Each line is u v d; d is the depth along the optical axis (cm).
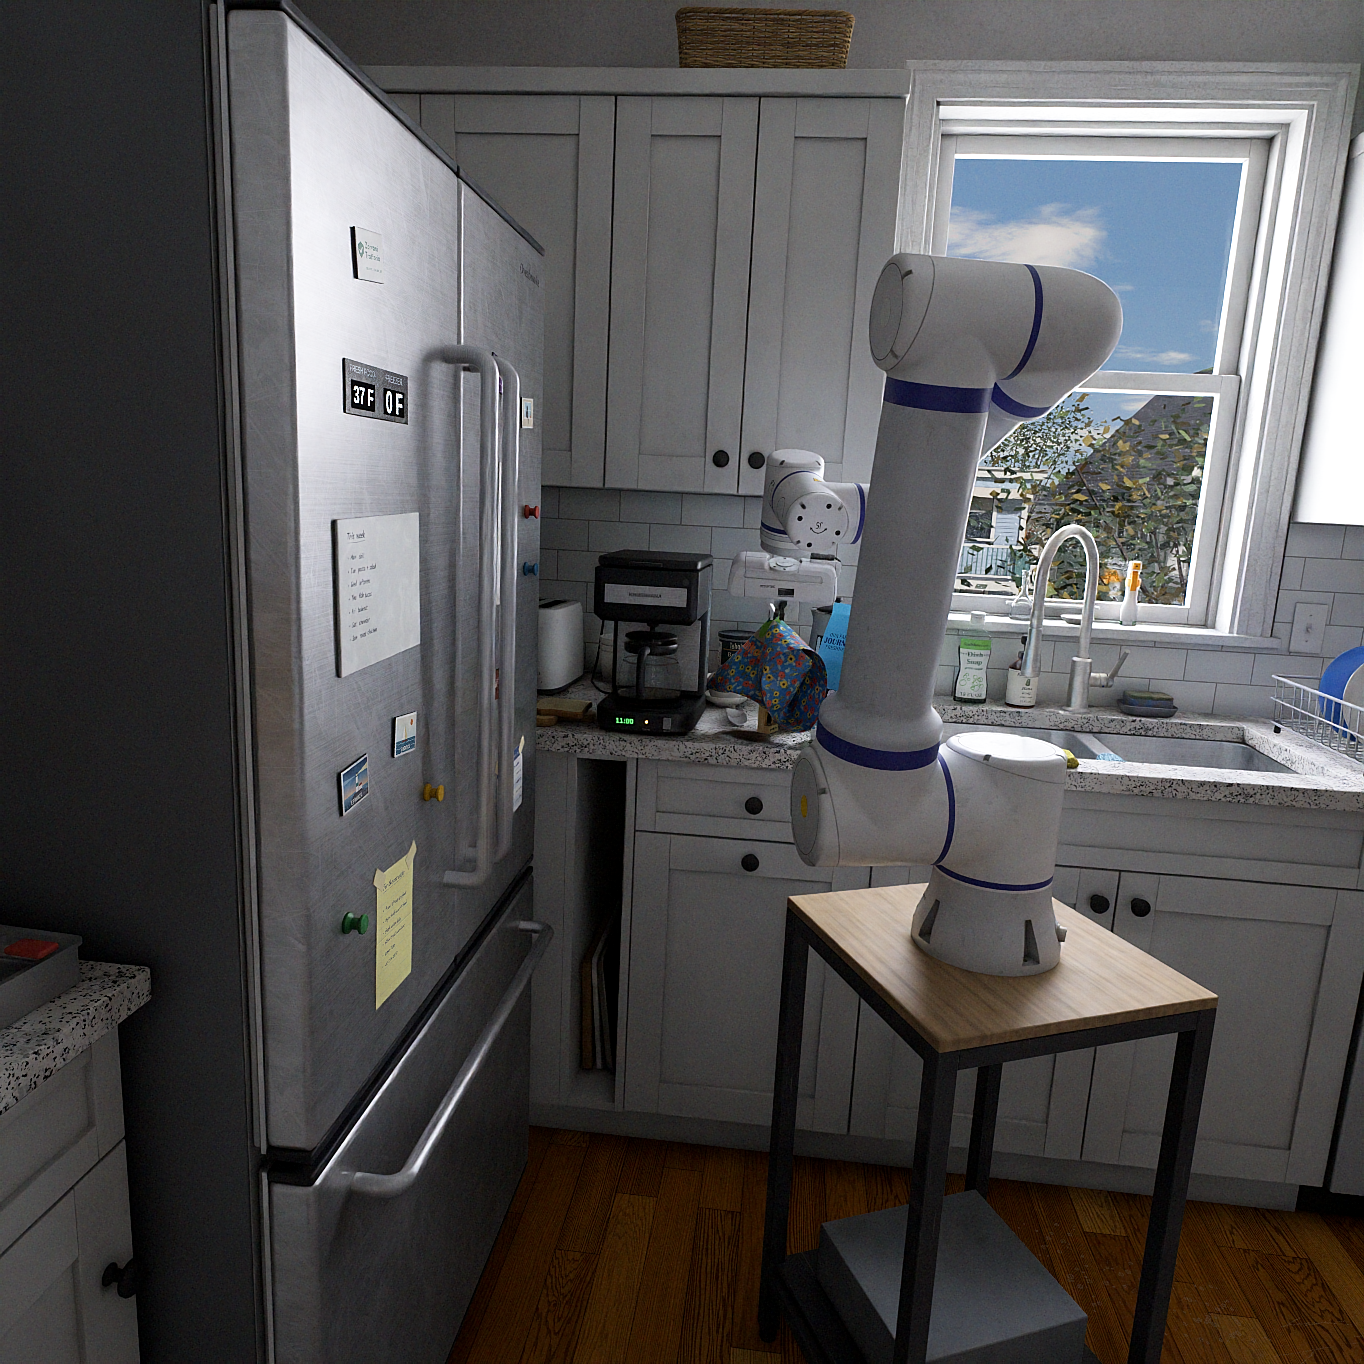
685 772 188.4
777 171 193.2
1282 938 182.7
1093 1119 192.3
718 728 195.5
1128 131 222.8
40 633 88.5
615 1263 177.6
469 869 138.8
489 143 198.8
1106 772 176.7
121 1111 94.4
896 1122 197.0
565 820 192.8
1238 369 231.8
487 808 125.6
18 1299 82.6
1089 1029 119.4
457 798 132.3
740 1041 198.3
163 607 86.7
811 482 159.8
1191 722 223.0
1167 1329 169.1
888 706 118.8
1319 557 225.4
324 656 90.8
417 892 118.9
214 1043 94.3
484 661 121.9
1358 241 204.9
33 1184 83.5
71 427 84.6
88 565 86.8
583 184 197.5
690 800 190.2
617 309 201.2
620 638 201.2
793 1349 161.5
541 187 199.2
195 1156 96.9
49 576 87.4
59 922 93.7
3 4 78.8
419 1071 123.8
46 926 94.0
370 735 102.2
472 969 143.4
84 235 81.5
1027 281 102.4
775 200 194.2
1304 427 221.7
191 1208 98.1
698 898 193.7
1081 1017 118.5
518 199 200.1
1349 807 172.8
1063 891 184.7
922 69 215.1
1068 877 184.1
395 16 226.5
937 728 121.9
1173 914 184.0
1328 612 227.3
